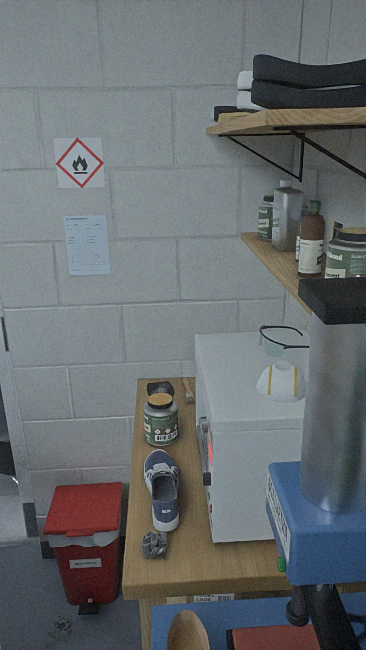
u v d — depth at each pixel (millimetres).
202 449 1394
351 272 889
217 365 1215
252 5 1473
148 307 1799
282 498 545
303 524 505
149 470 1266
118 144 1591
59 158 1595
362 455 493
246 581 1019
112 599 1974
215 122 1494
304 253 1092
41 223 1667
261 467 1020
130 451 2026
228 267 1761
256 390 1088
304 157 1515
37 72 1504
